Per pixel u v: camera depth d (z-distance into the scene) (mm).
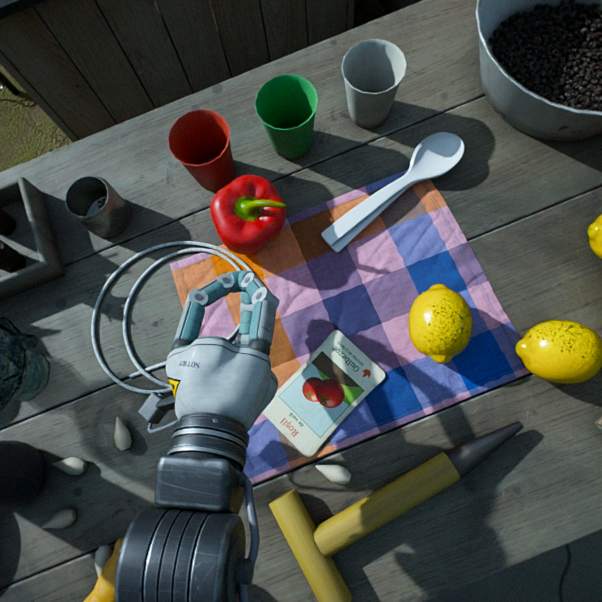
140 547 307
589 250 530
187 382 370
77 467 515
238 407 369
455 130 578
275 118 577
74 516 510
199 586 293
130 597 299
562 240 535
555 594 1097
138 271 575
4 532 520
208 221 581
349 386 515
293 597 479
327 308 542
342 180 577
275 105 560
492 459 491
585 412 493
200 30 1115
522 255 536
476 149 570
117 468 524
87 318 567
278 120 583
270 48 1246
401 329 529
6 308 580
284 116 582
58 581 504
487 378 509
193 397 367
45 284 582
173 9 1041
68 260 587
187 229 581
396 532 484
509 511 479
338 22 1249
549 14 597
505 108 546
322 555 461
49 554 511
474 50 600
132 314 563
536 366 468
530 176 556
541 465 485
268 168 590
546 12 582
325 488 500
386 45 526
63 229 597
